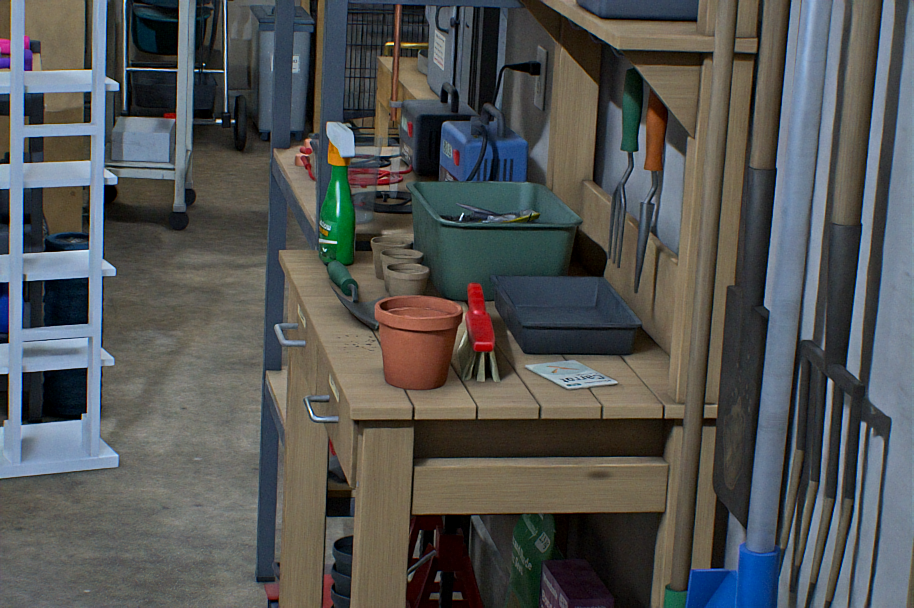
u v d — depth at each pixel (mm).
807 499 2777
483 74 4697
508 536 4702
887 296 2684
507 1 3918
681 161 3508
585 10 3243
